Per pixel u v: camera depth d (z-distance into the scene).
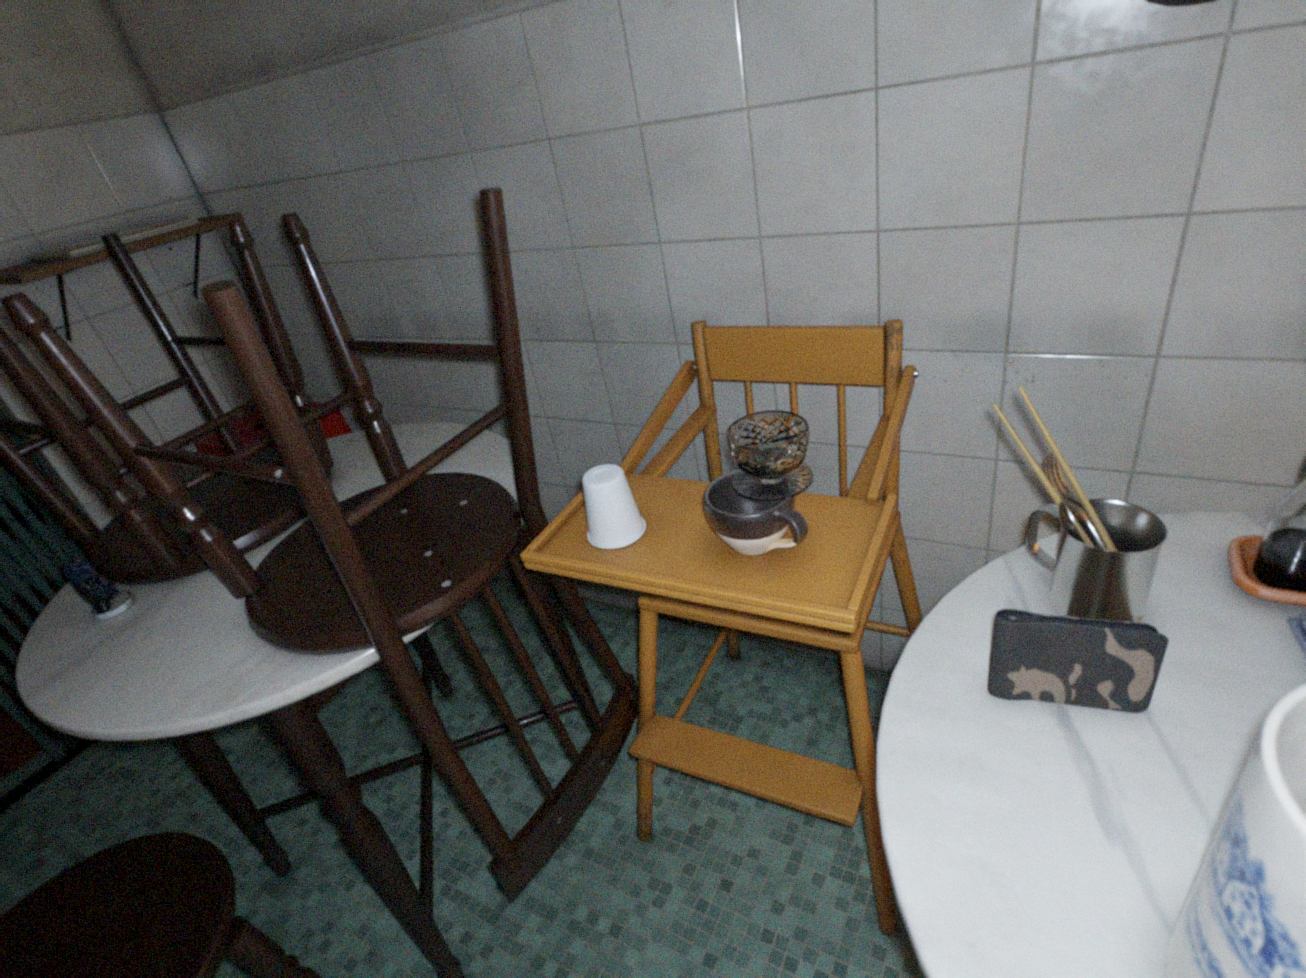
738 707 1.587
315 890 1.381
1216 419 1.004
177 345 1.272
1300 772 0.372
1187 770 0.533
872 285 1.136
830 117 1.031
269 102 1.552
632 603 1.918
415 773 1.584
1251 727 0.554
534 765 0.976
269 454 1.326
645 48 1.103
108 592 0.982
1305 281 0.875
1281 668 0.594
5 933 0.923
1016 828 0.518
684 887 1.261
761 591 0.768
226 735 1.791
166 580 1.039
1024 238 0.996
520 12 1.170
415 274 1.627
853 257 1.127
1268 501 1.030
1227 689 0.586
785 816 1.344
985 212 1.002
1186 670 0.608
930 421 1.216
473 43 1.240
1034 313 1.043
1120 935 0.450
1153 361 1.002
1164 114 0.853
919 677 0.652
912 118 0.982
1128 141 0.883
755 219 1.170
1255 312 0.916
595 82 1.172
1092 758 0.555
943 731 0.599
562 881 1.310
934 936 0.467
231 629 0.908
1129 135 0.879
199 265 1.872
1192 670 0.607
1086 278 0.986
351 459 1.305
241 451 0.916
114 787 1.706
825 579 0.766
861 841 1.276
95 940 0.896
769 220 1.159
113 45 1.657
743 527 0.772
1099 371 1.043
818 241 1.139
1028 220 0.982
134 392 1.777
